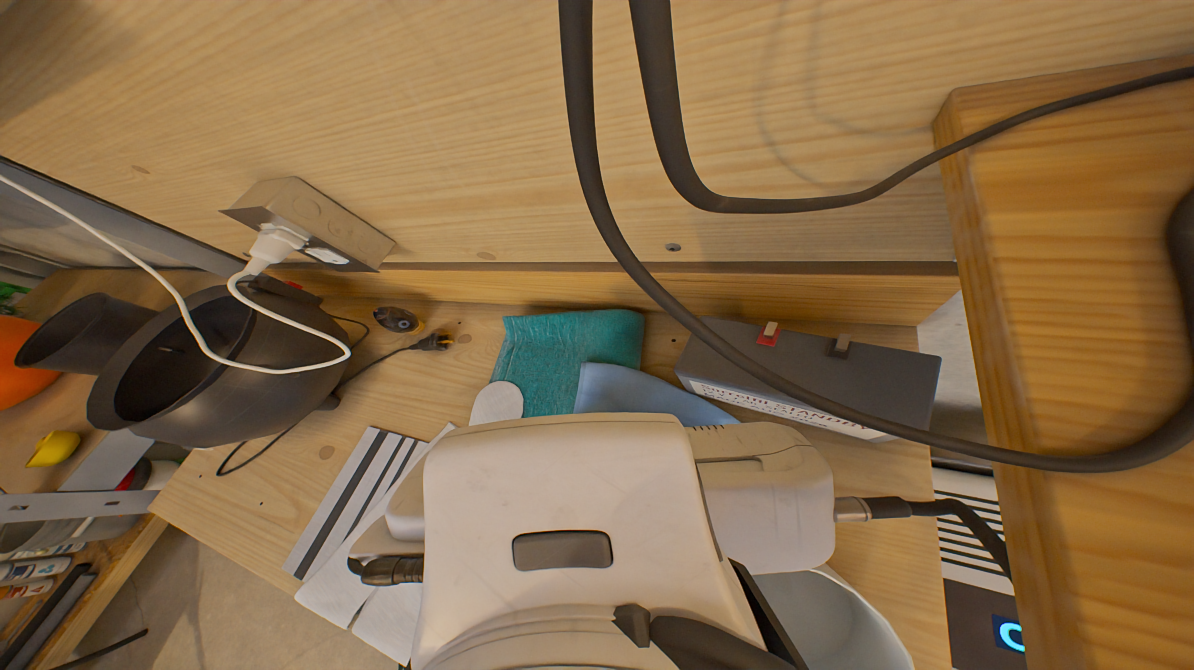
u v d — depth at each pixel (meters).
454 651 0.079
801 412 0.272
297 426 0.503
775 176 0.200
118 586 1.336
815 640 0.244
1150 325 0.084
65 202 0.433
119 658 1.317
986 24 0.121
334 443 0.467
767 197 0.216
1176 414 0.074
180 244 0.521
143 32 0.191
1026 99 0.127
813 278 0.288
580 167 0.062
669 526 0.081
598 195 0.067
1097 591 0.066
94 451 0.474
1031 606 0.075
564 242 0.312
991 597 0.406
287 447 0.488
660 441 0.085
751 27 0.135
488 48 0.163
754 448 0.179
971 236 0.114
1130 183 0.102
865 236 0.231
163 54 0.203
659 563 0.080
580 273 0.363
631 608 0.077
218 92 0.223
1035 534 0.076
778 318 0.371
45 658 1.208
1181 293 0.086
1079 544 0.070
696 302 0.374
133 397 0.432
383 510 0.390
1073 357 0.085
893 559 0.255
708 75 0.155
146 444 0.514
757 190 0.212
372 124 0.223
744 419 0.333
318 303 0.513
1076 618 0.066
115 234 0.468
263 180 0.313
